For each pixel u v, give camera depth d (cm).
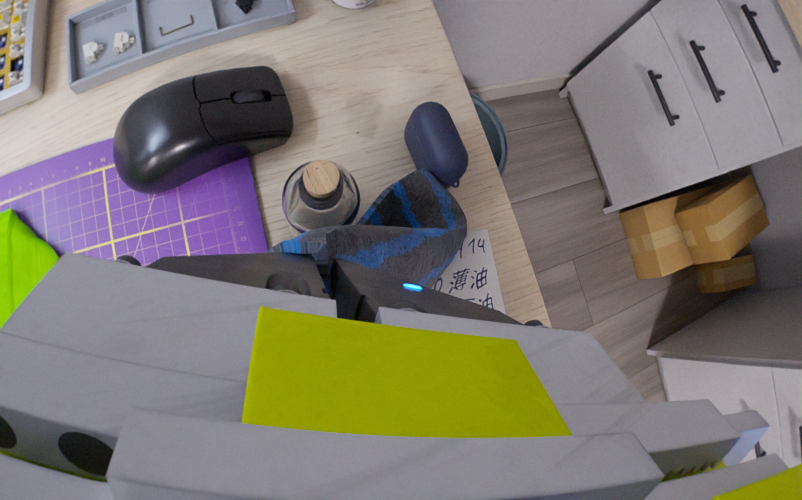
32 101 23.0
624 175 105.3
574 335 7.9
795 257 111.2
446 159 25.2
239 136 24.0
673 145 87.2
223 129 23.2
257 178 26.9
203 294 5.6
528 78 110.6
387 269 16.3
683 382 103.7
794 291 107.1
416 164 28.3
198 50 26.8
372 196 28.7
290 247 11.6
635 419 5.8
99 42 24.6
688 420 6.1
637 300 119.7
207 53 26.9
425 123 25.3
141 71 25.6
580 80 108.7
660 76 83.1
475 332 7.0
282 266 9.3
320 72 28.8
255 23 27.0
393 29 30.7
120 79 25.1
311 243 11.5
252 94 24.4
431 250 20.2
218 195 25.8
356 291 8.7
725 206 103.3
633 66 90.0
